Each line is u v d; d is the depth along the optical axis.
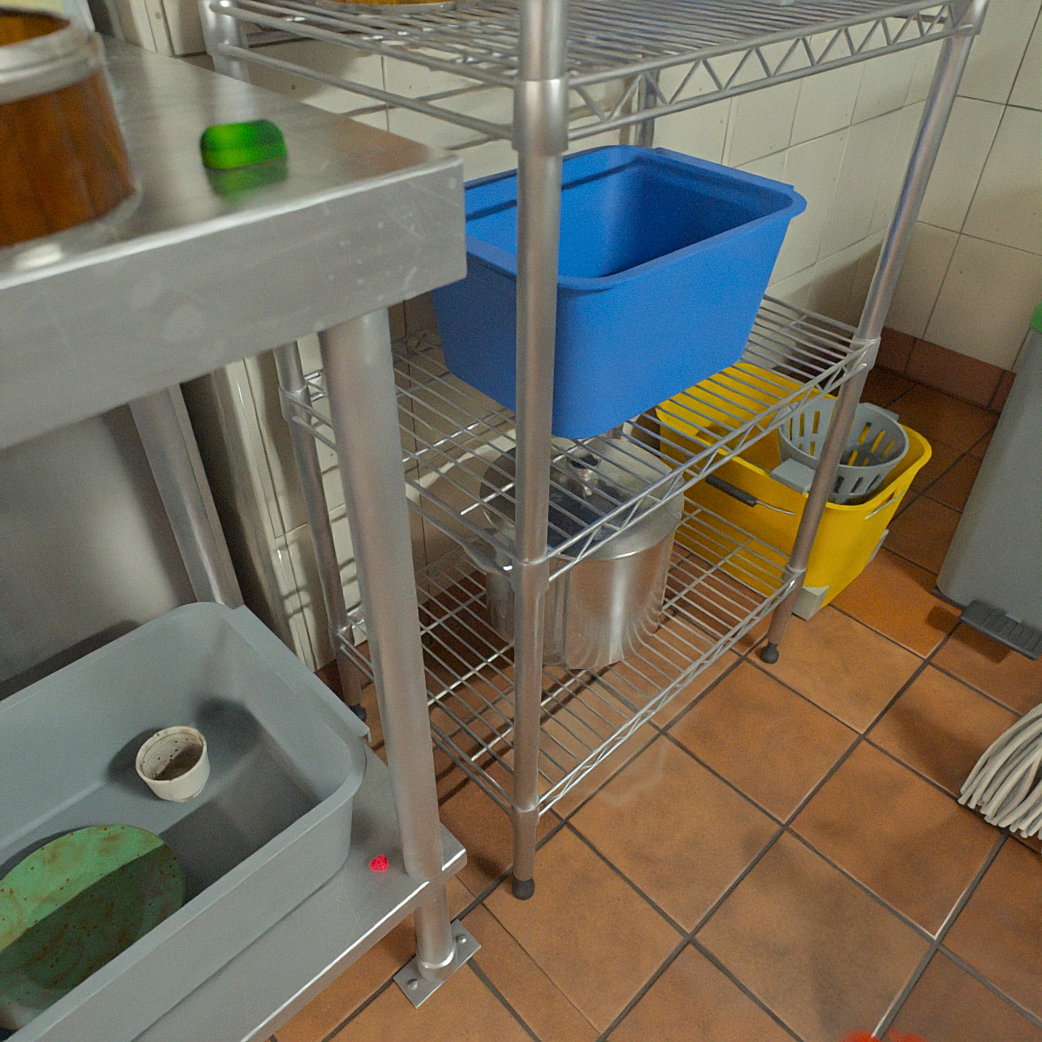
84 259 0.296
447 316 0.805
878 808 1.098
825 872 1.029
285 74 0.723
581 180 0.912
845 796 1.111
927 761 1.156
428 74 0.822
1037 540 1.222
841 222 1.618
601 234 0.966
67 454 0.809
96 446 0.826
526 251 0.483
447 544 1.213
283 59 0.716
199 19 0.655
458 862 0.806
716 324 0.803
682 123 1.134
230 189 0.349
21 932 0.729
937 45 1.549
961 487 1.647
